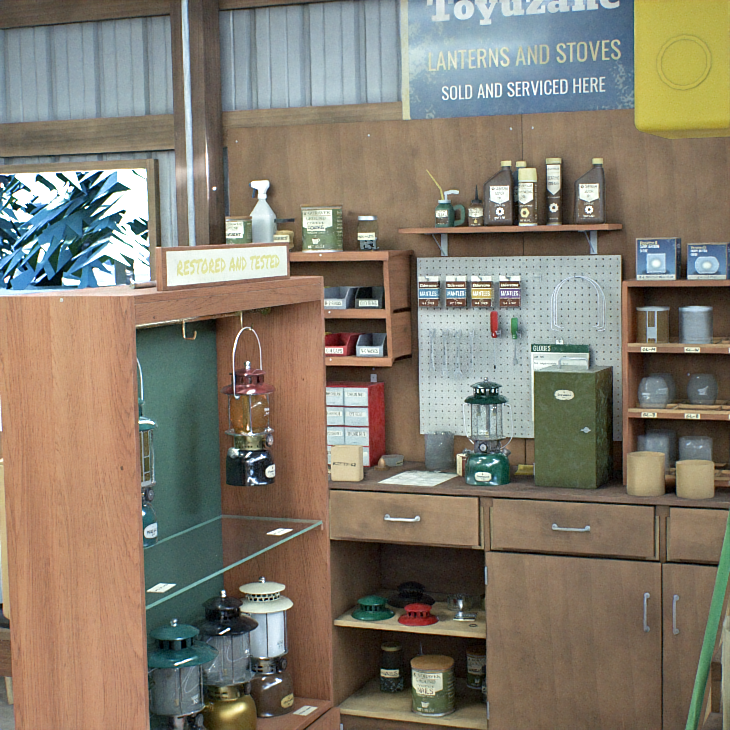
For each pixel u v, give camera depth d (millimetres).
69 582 3115
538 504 4838
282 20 5624
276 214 5655
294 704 3965
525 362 5317
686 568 4675
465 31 5318
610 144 5152
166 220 5892
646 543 4716
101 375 3038
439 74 5370
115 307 3010
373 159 5486
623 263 5174
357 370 5590
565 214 5234
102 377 3038
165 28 5816
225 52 5726
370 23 5493
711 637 3009
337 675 5245
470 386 5031
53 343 3074
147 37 5868
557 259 5238
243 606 3878
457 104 5355
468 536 4940
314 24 5577
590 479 4886
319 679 4015
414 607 5136
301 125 5581
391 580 5623
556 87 5214
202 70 5573
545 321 5275
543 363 5259
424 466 5424
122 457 3038
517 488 4934
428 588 5569
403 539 5029
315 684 4021
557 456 4927
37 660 3165
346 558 5308
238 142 5686
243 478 3780
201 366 3957
